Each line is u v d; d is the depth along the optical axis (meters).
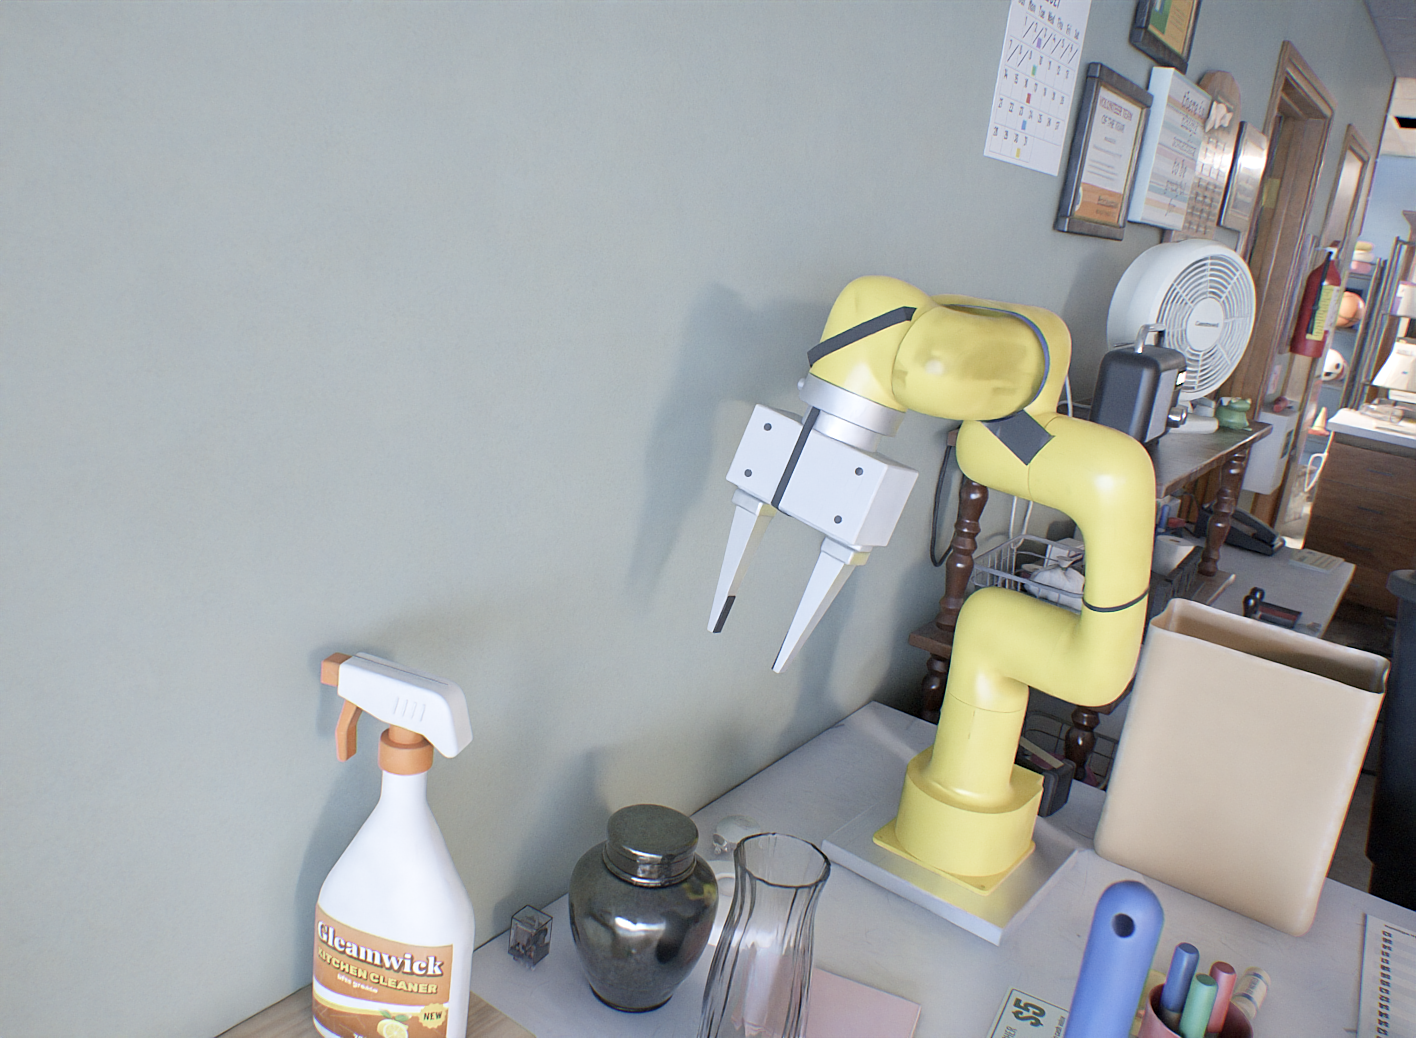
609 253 0.858
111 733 0.615
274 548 0.675
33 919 0.603
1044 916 1.093
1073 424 0.949
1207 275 1.665
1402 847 1.723
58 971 0.623
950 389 0.763
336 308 0.668
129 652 0.612
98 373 0.560
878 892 1.097
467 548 0.812
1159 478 1.336
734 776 1.253
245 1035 0.734
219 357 0.613
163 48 0.545
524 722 0.918
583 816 1.024
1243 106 2.481
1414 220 6.336
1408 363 6.452
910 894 1.086
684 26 0.861
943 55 1.227
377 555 0.744
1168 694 1.147
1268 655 1.206
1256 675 1.098
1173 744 1.152
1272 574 2.514
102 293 0.551
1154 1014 0.824
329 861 0.777
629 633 1.011
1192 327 1.675
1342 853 3.143
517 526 0.851
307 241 0.640
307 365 0.661
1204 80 2.094
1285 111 3.409
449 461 0.776
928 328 0.764
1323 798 1.075
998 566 1.843
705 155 0.924
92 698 0.601
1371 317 7.677
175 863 0.671
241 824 0.706
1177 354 1.501
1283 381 4.119
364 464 0.715
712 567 1.100
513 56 0.730
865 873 1.115
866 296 0.795
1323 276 3.710
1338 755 1.063
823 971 0.959
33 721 0.577
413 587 0.778
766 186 1.009
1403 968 1.077
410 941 0.699
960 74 1.273
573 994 0.902
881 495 0.797
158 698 0.634
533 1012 0.876
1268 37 2.522
